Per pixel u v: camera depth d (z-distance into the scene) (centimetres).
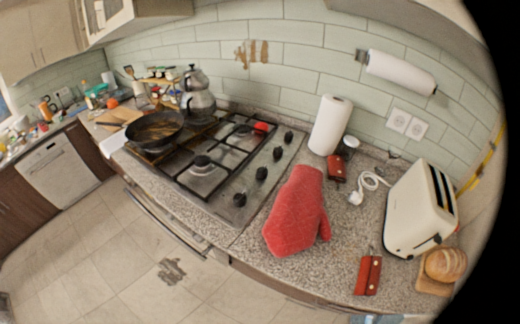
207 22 63.6
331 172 43.8
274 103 70.6
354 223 30.4
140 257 97.7
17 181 77.7
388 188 35.2
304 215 31.6
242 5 49.1
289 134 58.6
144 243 108.1
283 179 47.0
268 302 64.6
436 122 21.8
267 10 45.3
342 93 47.7
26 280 46.5
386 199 32.4
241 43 61.9
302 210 32.7
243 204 39.3
